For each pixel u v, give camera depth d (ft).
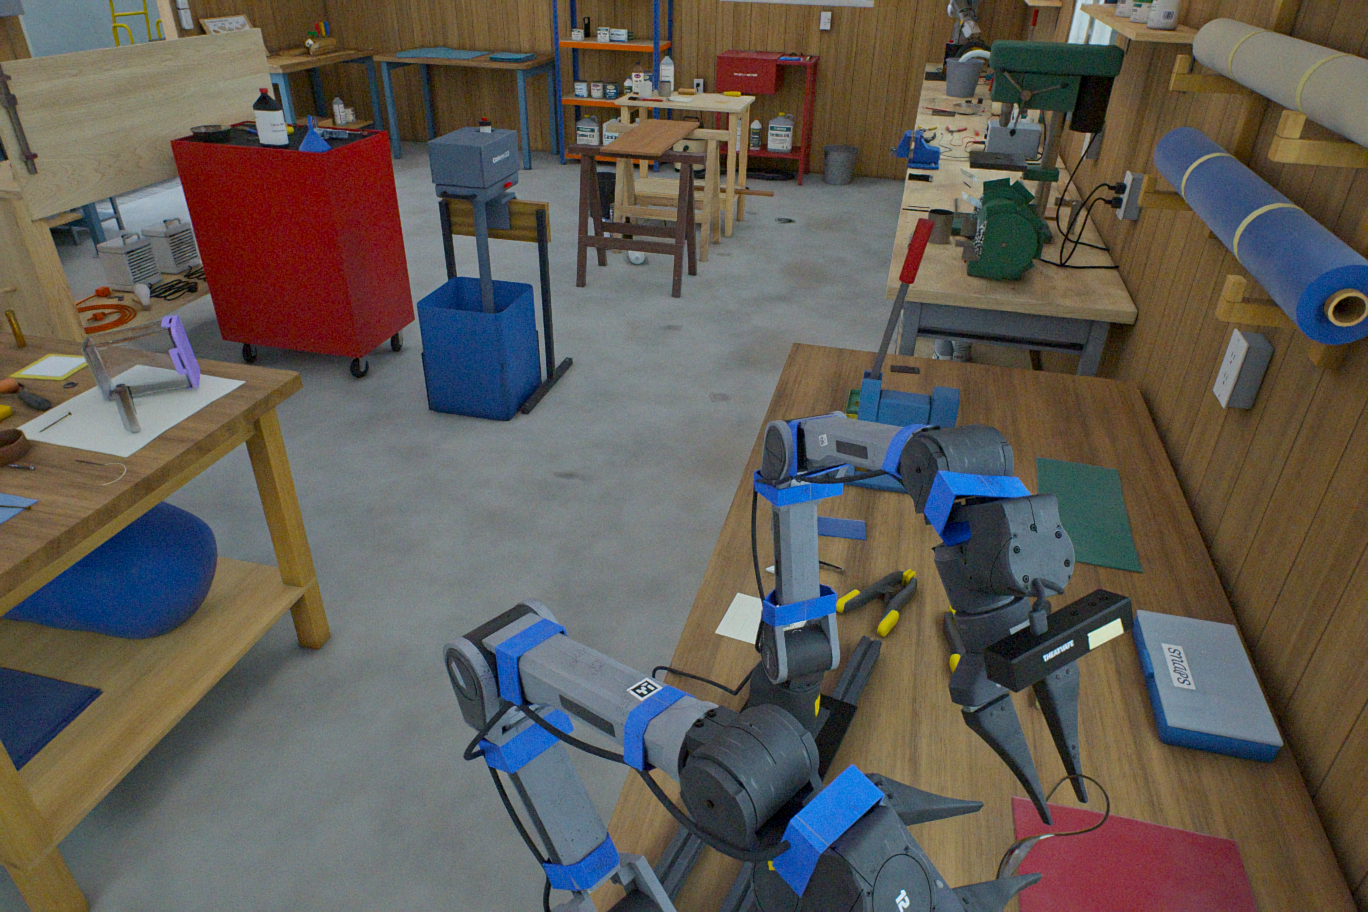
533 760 2.519
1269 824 3.625
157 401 6.541
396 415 11.973
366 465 10.858
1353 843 3.510
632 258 17.482
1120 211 8.249
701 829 1.805
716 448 11.413
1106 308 7.739
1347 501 3.914
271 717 7.404
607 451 11.283
